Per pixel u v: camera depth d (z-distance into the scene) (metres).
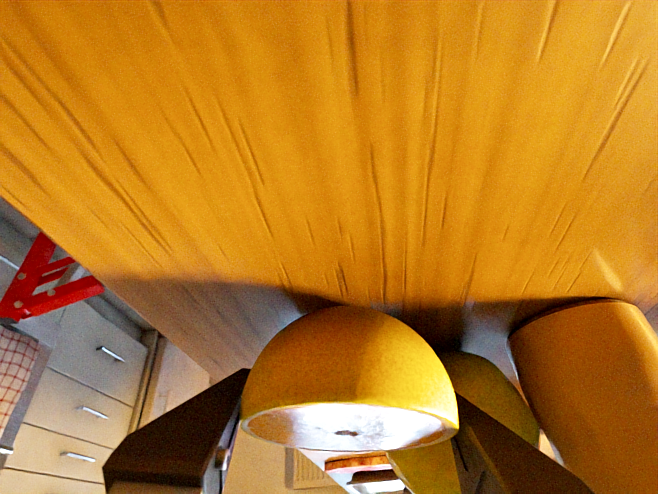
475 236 0.123
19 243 1.391
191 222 0.109
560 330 0.158
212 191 0.100
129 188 0.098
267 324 0.163
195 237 0.115
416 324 0.172
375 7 0.068
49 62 0.072
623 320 0.153
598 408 0.141
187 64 0.074
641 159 0.101
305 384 0.108
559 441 0.152
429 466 0.154
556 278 0.147
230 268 0.129
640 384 0.139
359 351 0.113
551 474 0.110
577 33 0.074
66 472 1.385
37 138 0.084
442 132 0.090
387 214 0.112
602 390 0.142
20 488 1.206
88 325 1.591
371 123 0.087
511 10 0.070
